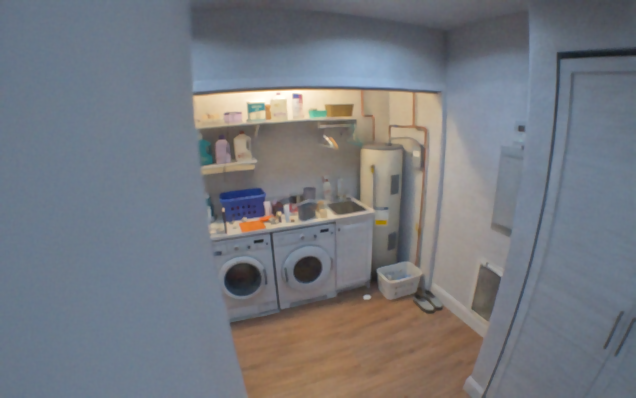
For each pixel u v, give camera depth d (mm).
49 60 71
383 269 3066
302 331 2492
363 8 1764
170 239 257
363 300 2904
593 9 772
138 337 129
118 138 142
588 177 955
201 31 1620
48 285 65
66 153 85
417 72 2223
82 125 98
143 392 115
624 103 765
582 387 962
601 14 750
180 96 429
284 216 2760
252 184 2964
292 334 2455
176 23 392
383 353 2189
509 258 1395
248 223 2598
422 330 2406
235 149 2631
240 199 2600
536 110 1135
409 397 1757
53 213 73
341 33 1930
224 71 1746
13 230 53
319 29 1871
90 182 104
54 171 76
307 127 2999
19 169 58
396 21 2029
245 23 1698
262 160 2932
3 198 51
